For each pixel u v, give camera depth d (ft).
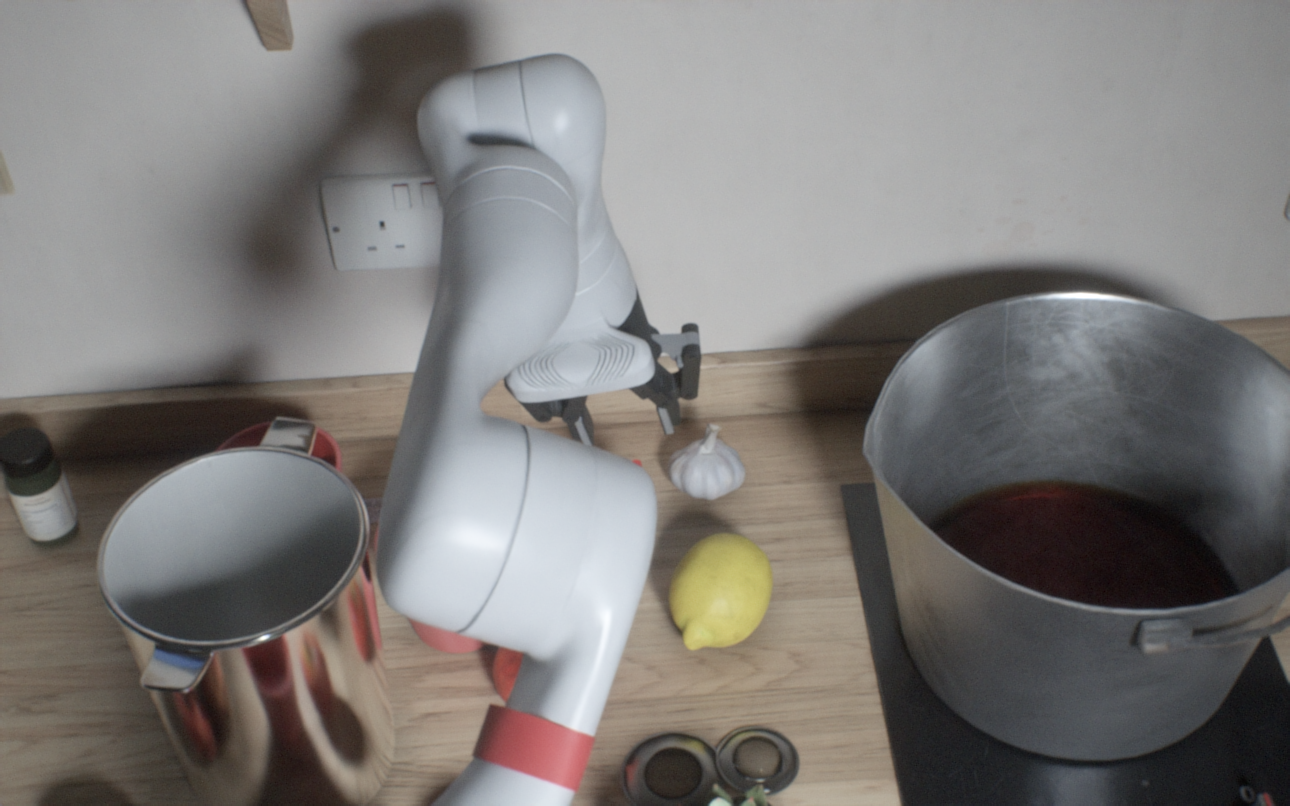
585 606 2.304
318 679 3.619
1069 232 4.638
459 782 2.352
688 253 4.612
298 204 4.432
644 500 2.369
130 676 4.333
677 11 4.116
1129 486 4.505
